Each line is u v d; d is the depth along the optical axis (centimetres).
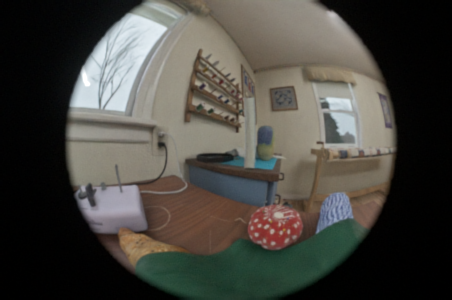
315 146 104.4
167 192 19.0
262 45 91.5
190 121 43.8
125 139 18.5
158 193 17.7
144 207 11.2
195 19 29.8
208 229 10.5
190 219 12.1
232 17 47.7
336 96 81.8
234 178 28.3
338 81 67.8
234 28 65.7
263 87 145.2
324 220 5.2
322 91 95.5
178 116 37.9
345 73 54.2
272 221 7.6
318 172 70.4
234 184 28.3
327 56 61.3
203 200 19.0
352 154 37.6
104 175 10.6
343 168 75.0
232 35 78.0
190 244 7.0
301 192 109.8
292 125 123.1
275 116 136.4
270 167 27.3
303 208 86.4
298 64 108.5
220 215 14.3
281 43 78.9
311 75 93.8
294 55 94.3
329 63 72.4
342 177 74.0
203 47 44.6
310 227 7.6
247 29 66.0
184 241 7.2
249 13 39.7
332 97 86.4
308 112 109.5
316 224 7.6
